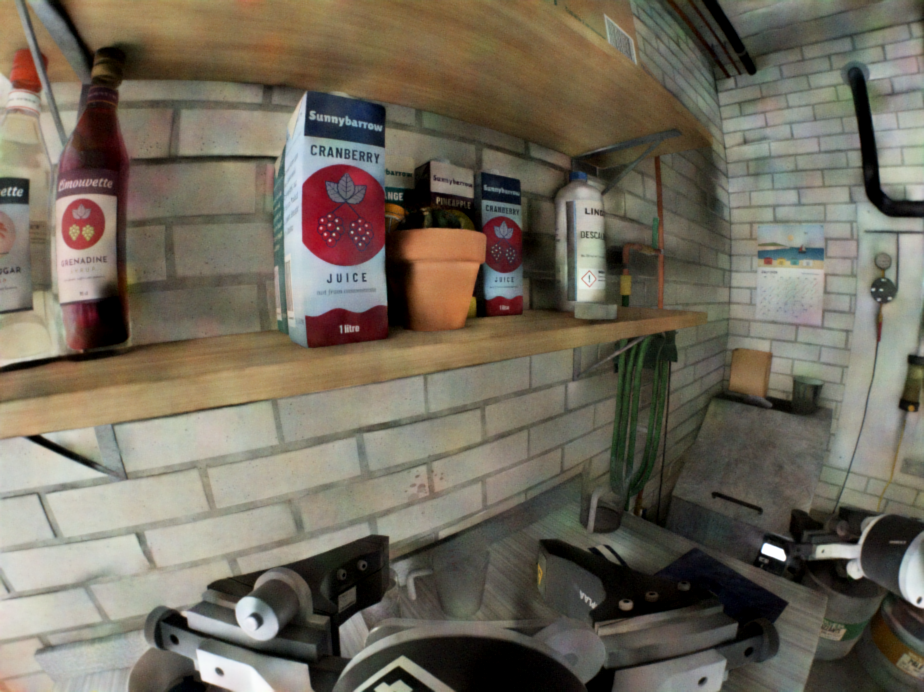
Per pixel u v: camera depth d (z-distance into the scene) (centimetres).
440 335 30.4
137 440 31.7
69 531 25.8
